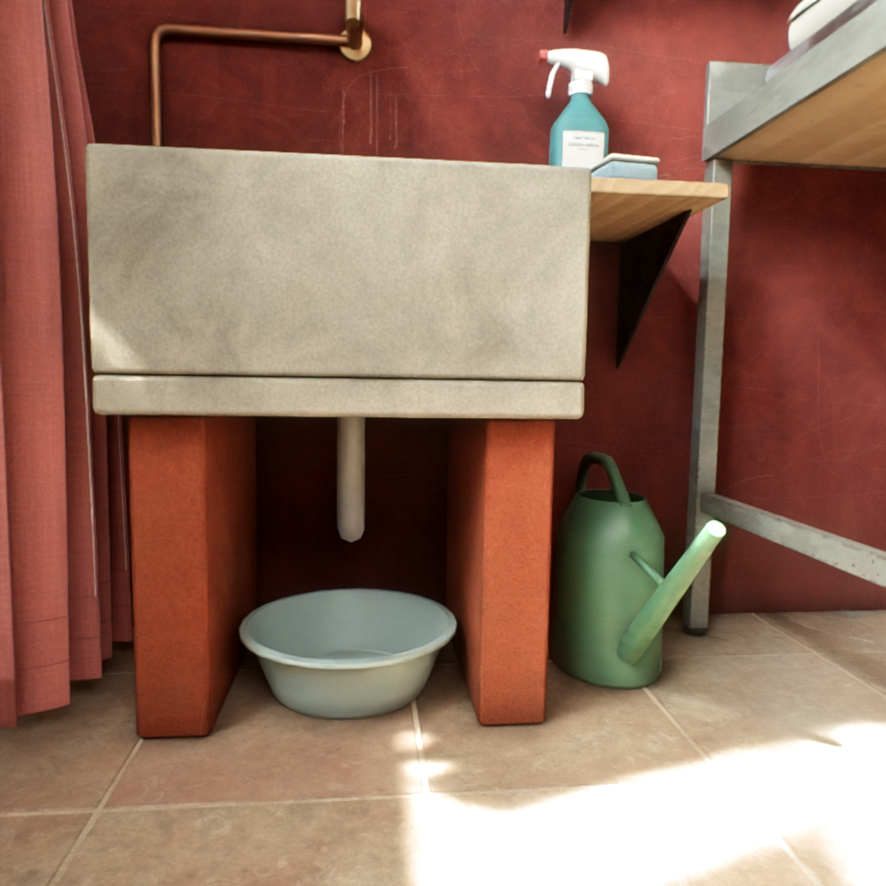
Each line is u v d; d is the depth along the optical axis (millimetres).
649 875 570
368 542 1132
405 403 716
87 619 831
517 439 773
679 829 628
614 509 914
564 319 725
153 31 1008
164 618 752
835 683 937
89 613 831
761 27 1117
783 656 1027
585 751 757
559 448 1150
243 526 973
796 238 1157
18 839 601
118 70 1024
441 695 884
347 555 1130
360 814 643
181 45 1030
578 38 1089
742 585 1208
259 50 1042
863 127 902
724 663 998
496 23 1074
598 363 1143
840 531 1217
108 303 677
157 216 674
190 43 1031
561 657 960
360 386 710
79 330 803
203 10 1028
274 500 1109
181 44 1030
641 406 1158
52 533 748
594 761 738
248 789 678
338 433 900
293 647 970
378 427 1115
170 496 740
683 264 1141
